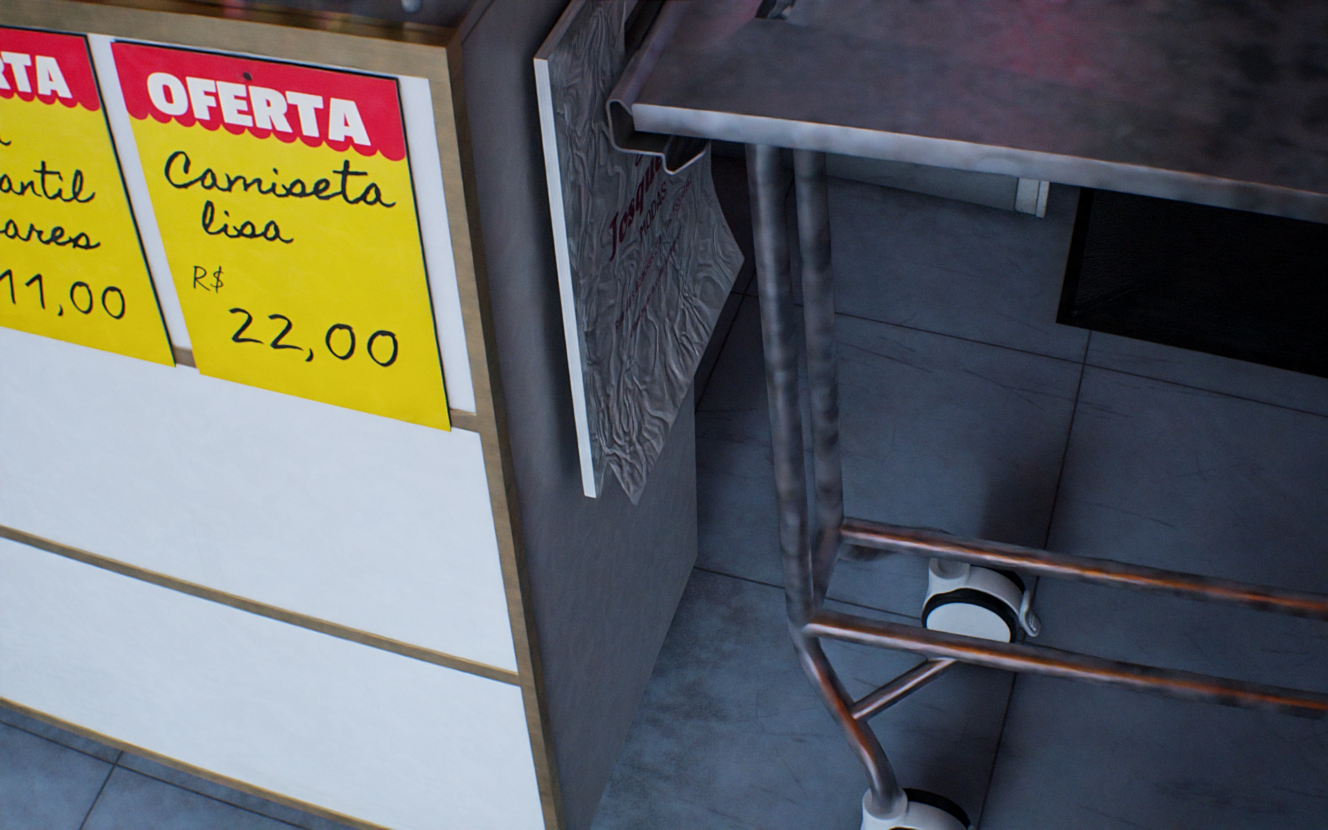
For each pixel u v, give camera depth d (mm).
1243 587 1571
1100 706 1839
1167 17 1127
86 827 1743
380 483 1229
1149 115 1055
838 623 1593
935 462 2086
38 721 1836
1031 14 1140
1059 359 2202
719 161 2485
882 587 1959
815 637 1618
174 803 1768
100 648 1564
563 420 1293
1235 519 2014
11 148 1085
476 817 1558
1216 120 1047
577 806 1584
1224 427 2117
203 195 1061
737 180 2454
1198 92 1068
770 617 1933
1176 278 2296
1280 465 2071
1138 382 2172
